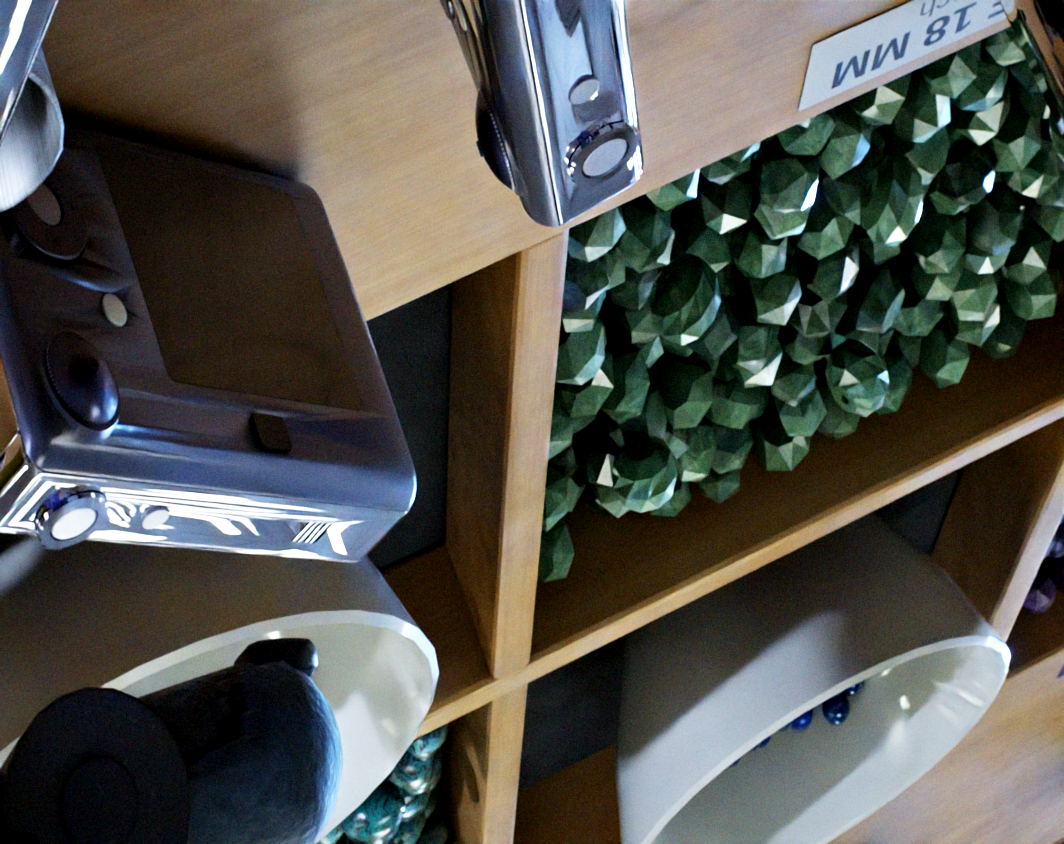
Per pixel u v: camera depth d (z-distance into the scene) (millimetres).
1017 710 956
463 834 825
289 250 436
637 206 572
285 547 423
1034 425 731
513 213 501
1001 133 623
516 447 585
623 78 360
